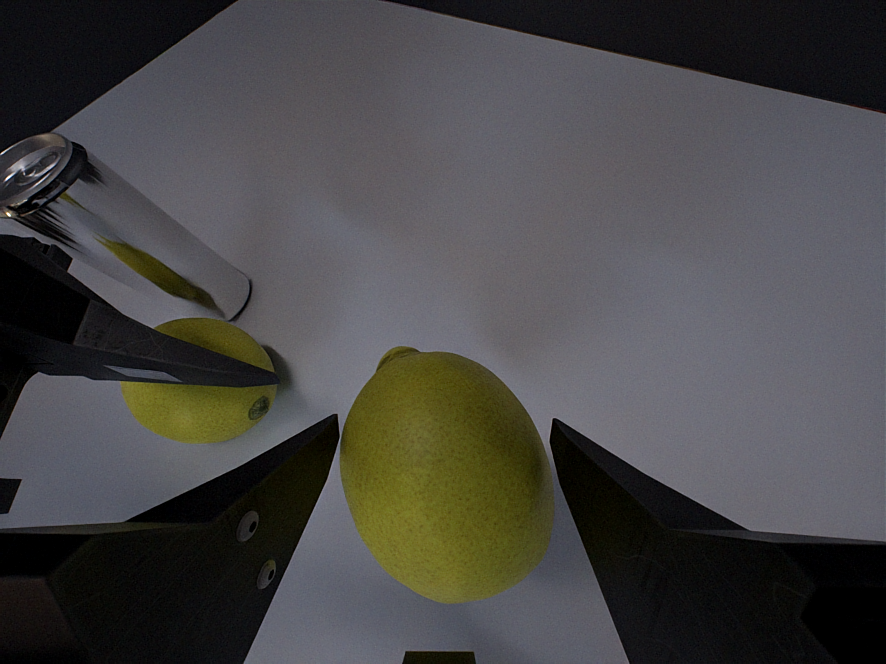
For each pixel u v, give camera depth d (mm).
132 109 440
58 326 103
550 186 287
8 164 179
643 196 269
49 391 278
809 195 248
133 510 228
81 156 174
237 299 271
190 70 459
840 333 207
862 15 239
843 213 238
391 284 271
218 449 236
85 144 423
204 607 65
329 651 181
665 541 68
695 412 202
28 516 237
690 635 63
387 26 430
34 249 108
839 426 188
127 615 51
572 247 260
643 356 219
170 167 377
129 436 251
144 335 114
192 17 498
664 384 211
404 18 432
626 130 300
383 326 256
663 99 308
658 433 200
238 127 389
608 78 330
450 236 281
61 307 105
